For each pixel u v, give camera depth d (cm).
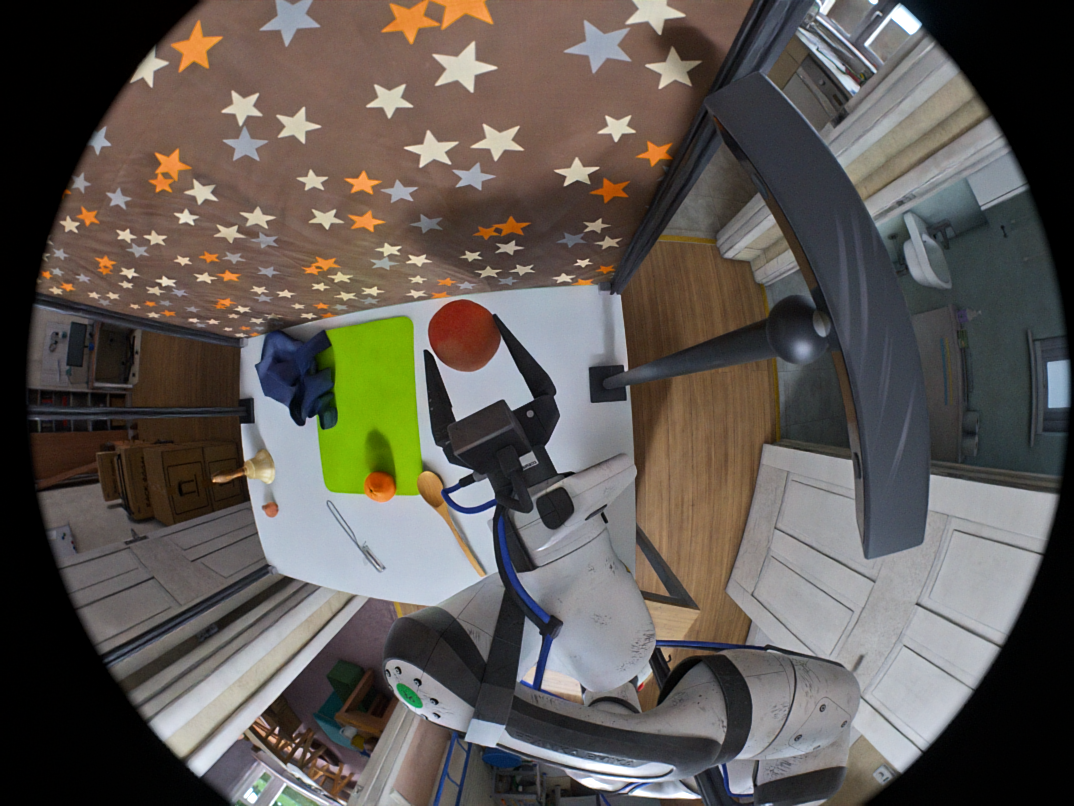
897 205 43.8
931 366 77.6
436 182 21.7
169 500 71.4
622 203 27.1
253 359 50.8
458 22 7.5
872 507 5.6
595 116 15.8
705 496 134.0
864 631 41.6
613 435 50.3
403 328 50.6
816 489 90.9
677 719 10.9
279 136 10.8
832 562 70.2
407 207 24.4
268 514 46.6
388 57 8.7
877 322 5.1
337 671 116.5
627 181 23.5
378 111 12.6
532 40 9.4
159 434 134.3
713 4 5.3
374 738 76.4
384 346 50.5
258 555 72.2
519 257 38.8
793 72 78.4
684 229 138.9
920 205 46.3
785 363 136.4
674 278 137.8
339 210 21.9
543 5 7.0
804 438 134.9
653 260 138.1
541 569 18.9
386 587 49.1
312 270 31.5
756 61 7.7
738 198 140.0
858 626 45.2
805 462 100.9
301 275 31.9
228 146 8.8
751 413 135.4
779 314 9.1
